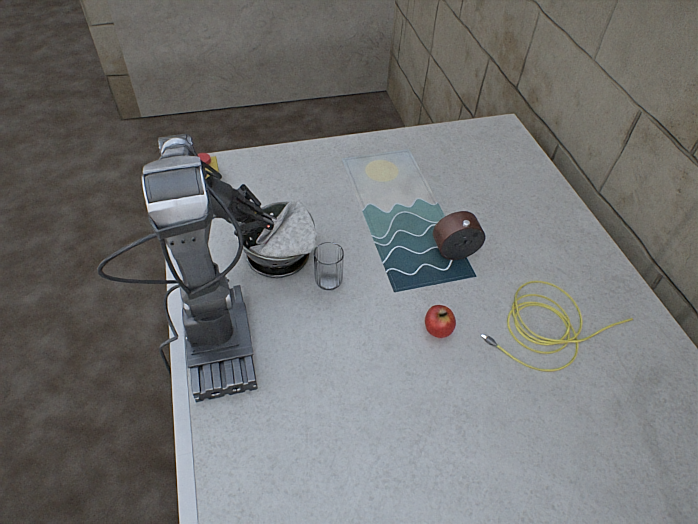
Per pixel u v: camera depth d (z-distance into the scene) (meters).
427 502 0.921
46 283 2.296
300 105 3.232
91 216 2.566
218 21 2.778
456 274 1.255
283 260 1.151
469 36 2.151
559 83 1.630
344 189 1.438
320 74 3.153
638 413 1.042
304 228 1.167
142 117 3.100
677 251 1.287
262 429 0.997
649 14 1.253
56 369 2.033
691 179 1.213
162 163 0.774
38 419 1.902
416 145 1.574
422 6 2.568
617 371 1.102
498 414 1.032
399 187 1.447
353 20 2.952
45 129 2.997
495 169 1.515
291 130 3.065
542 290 1.235
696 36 1.140
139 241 0.745
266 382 1.060
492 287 1.236
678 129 1.226
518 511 0.917
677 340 1.157
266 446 0.976
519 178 1.493
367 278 1.241
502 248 1.317
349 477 0.945
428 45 2.575
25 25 3.770
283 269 1.242
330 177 1.468
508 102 1.940
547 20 1.637
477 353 1.119
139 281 0.916
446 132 1.621
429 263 1.274
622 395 1.067
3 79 3.313
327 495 0.924
